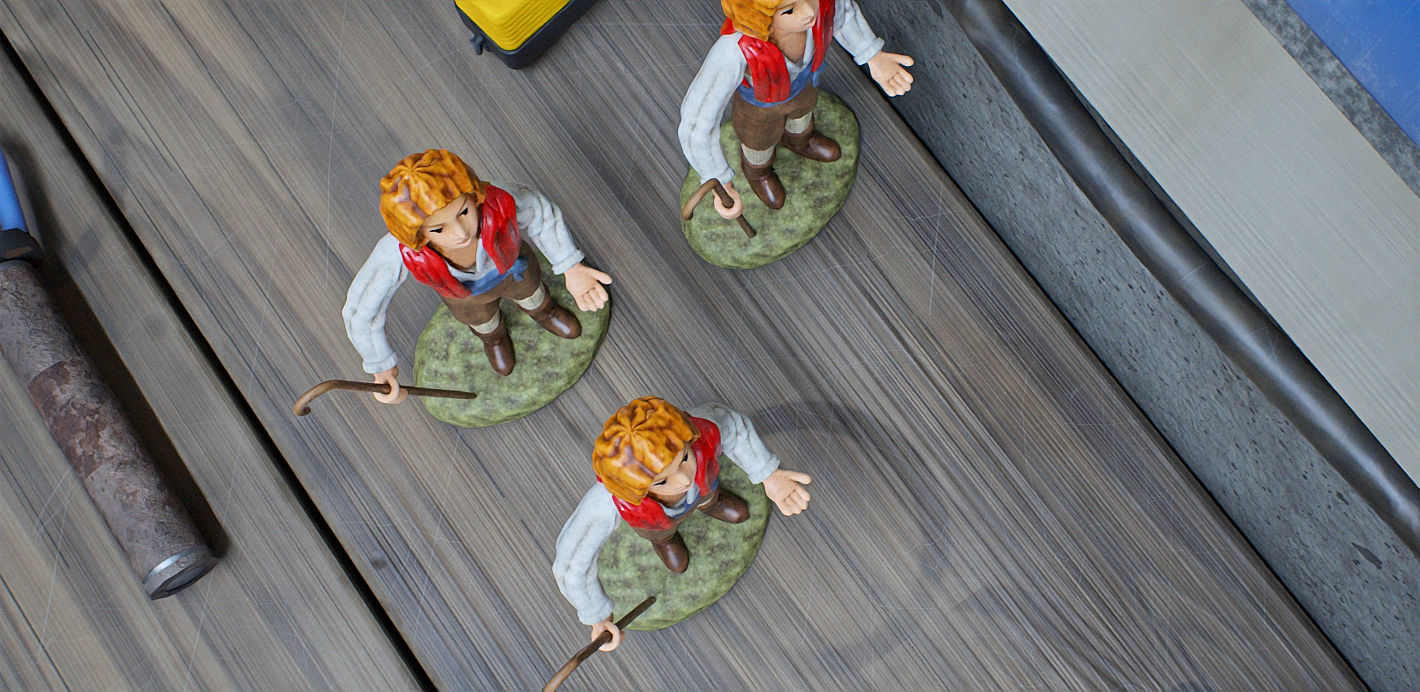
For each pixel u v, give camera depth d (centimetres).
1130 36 30.3
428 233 38.0
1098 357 51.0
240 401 52.3
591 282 42.9
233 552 50.1
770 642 48.5
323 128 53.3
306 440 50.8
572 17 52.5
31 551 50.5
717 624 48.7
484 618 49.2
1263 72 26.8
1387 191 25.7
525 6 49.5
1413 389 29.2
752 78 41.0
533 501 49.9
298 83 53.7
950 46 45.1
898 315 50.7
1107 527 48.8
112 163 53.4
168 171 53.3
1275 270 31.1
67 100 54.1
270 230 52.6
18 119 54.0
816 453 49.8
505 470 50.2
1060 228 46.6
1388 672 45.8
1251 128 28.4
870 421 50.0
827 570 48.9
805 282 51.1
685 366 50.7
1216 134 29.7
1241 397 42.5
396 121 53.2
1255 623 47.9
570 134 52.8
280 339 51.7
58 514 50.7
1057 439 49.5
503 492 50.1
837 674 48.2
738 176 51.2
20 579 50.3
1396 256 26.8
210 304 52.1
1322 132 26.4
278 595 49.7
